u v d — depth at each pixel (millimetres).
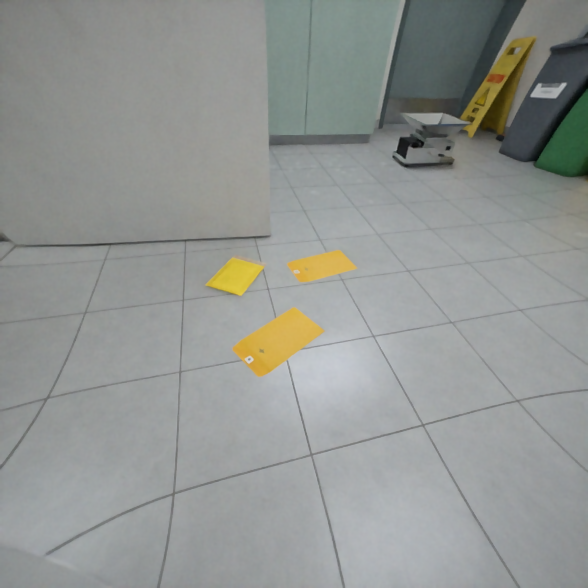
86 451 701
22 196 1129
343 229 1522
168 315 1016
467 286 1235
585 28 2542
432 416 808
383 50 2218
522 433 793
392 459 721
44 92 971
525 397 870
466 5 2824
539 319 1116
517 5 2838
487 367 939
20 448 714
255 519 620
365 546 603
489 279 1280
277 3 1931
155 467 679
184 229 1314
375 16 2097
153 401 790
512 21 2877
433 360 946
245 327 997
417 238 1497
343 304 1109
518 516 670
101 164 1094
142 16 900
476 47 3028
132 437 722
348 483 677
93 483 659
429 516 645
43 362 862
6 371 844
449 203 1829
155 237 1312
